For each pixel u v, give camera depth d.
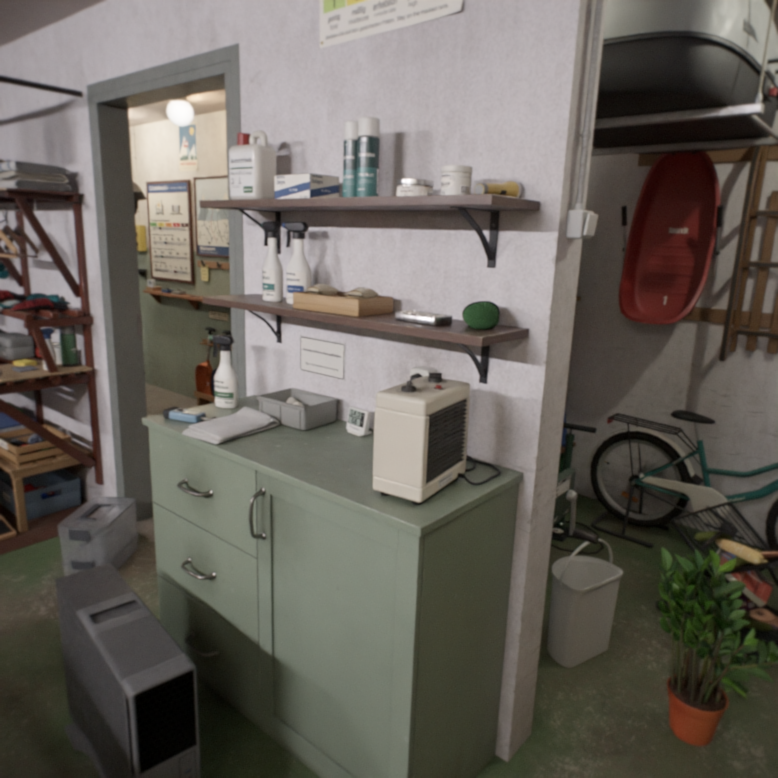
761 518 3.107
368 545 1.404
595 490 3.349
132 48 2.437
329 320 1.656
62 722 1.874
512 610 1.691
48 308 2.949
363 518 1.390
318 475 1.528
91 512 2.718
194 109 4.666
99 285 2.925
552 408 1.589
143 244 5.641
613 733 1.903
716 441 3.185
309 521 1.527
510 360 1.572
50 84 2.922
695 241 2.992
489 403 1.633
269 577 1.661
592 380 3.560
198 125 4.897
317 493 1.460
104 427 3.130
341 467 1.586
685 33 1.596
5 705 1.932
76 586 1.742
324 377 2.026
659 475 3.400
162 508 1.983
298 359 2.095
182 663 1.425
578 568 2.332
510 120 1.470
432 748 1.500
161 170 5.327
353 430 1.859
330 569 1.504
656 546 3.105
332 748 1.614
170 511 1.956
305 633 1.611
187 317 5.428
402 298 1.765
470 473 1.575
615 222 3.337
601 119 2.031
